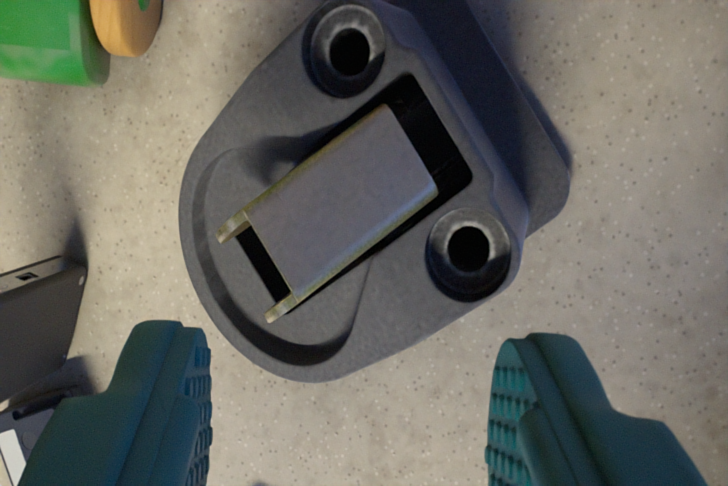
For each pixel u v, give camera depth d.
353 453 0.269
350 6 0.183
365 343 0.194
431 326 0.181
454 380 0.257
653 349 0.240
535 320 0.248
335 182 0.174
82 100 0.273
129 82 0.268
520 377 0.106
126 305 0.282
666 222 0.234
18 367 0.255
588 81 0.233
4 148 0.284
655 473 0.084
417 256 0.180
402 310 0.183
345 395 0.267
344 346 0.199
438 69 0.200
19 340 0.250
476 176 0.174
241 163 0.206
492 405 0.122
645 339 0.240
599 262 0.240
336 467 0.272
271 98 0.183
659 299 0.238
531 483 0.099
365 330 0.192
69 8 0.234
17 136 0.282
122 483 0.083
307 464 0.274
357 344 0.196
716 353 0.236
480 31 0.231
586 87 0.233
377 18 0.174
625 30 0.228
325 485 0.274
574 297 0.244
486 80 0.233
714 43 0.223
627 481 0.083
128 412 0.093
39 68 0.244
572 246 0.241
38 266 0.264
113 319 0.284
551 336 0.113
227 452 0.281
